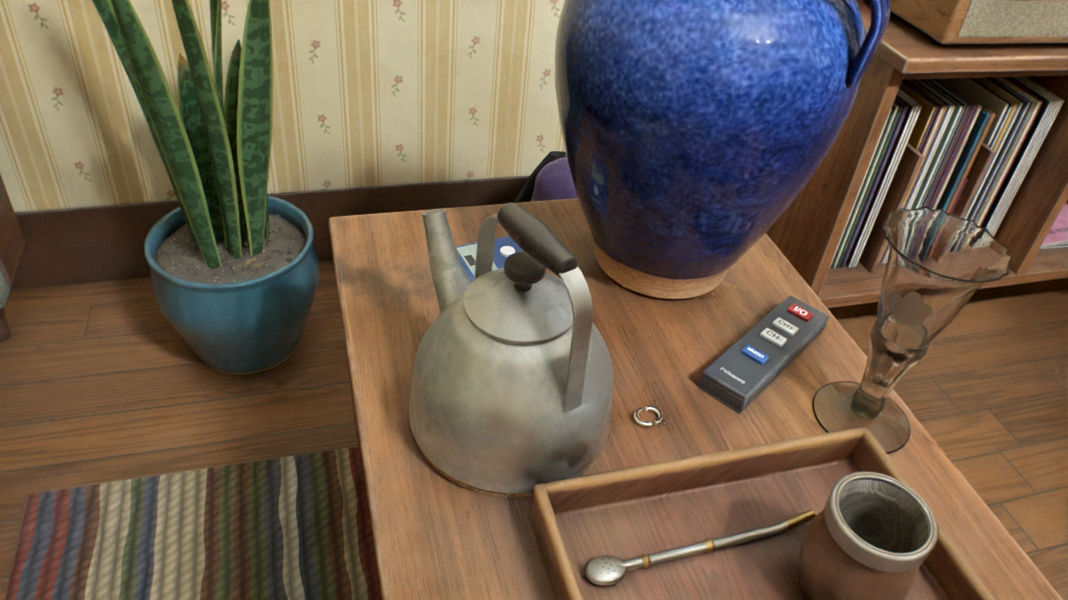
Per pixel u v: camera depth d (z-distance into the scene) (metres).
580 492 0.629
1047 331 1.624
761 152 0.682
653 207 0.741
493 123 1.498
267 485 1.164
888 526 0.595
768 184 0.715
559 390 0.616
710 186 0.706
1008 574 0.639
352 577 1.065
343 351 1.396
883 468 0.670
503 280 0.632
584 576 0.599
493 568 0.604
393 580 0.589
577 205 1.000
